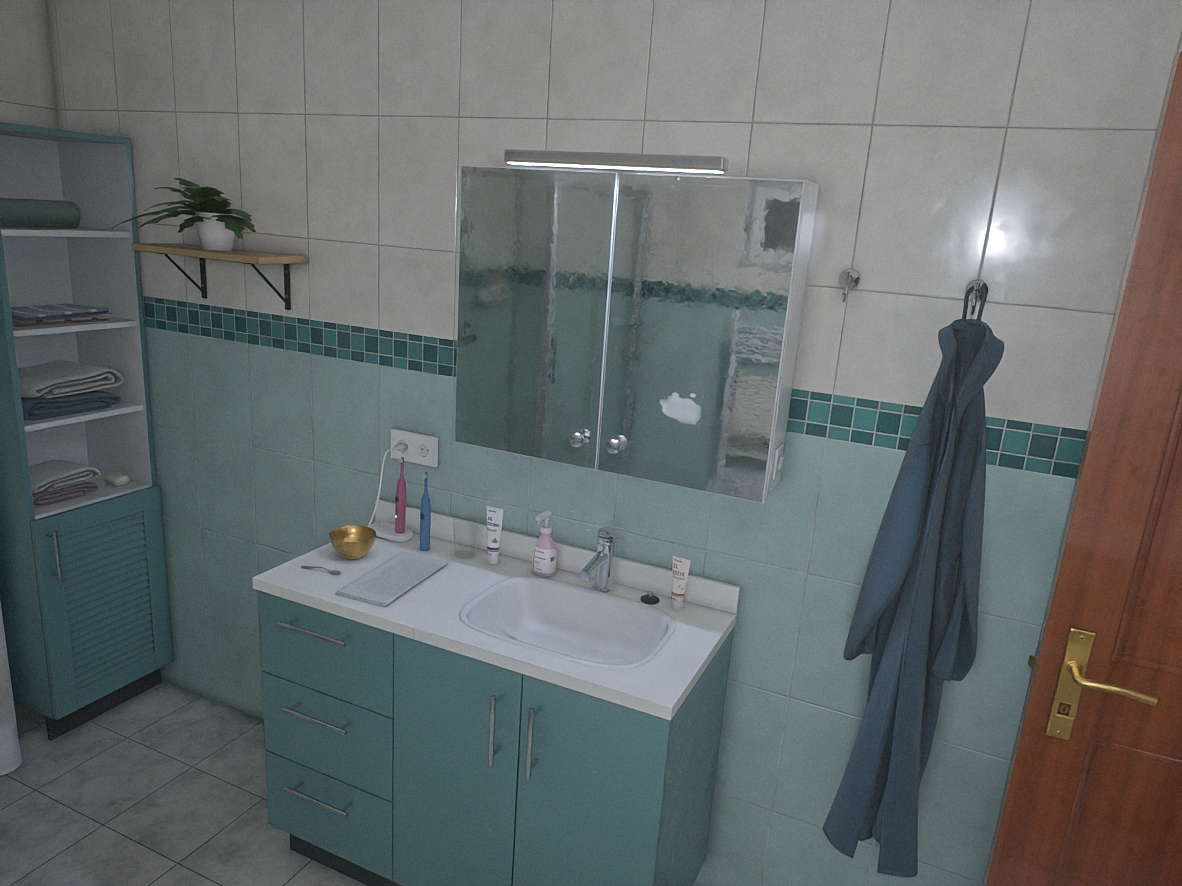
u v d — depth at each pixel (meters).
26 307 2.584
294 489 2.588
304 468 2.552
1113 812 1.541
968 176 1.636
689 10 1.790
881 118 1.678
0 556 2.581
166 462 2.813
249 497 2.680
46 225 2.512
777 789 2.102
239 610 2.818
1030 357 1.658
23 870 2.189
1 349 2.354
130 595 2.822
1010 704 1.817
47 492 2.591
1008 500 1.731
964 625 1.770
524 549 2.249
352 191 2.258
